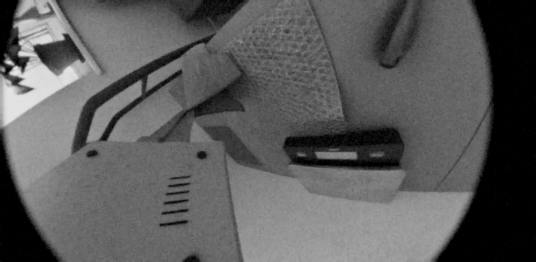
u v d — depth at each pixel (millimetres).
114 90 188
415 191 173
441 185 127
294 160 260
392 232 162
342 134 184
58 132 251
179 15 709
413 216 155
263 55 179
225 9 736
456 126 81
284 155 340
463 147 82
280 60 171
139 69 227
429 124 104
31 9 201
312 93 178
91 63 344
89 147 56
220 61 203
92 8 361
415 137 123
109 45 416
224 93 250
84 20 339
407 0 59
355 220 232
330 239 230
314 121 209
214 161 68
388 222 182
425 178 143
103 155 54
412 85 98
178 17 702
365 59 115
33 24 254
